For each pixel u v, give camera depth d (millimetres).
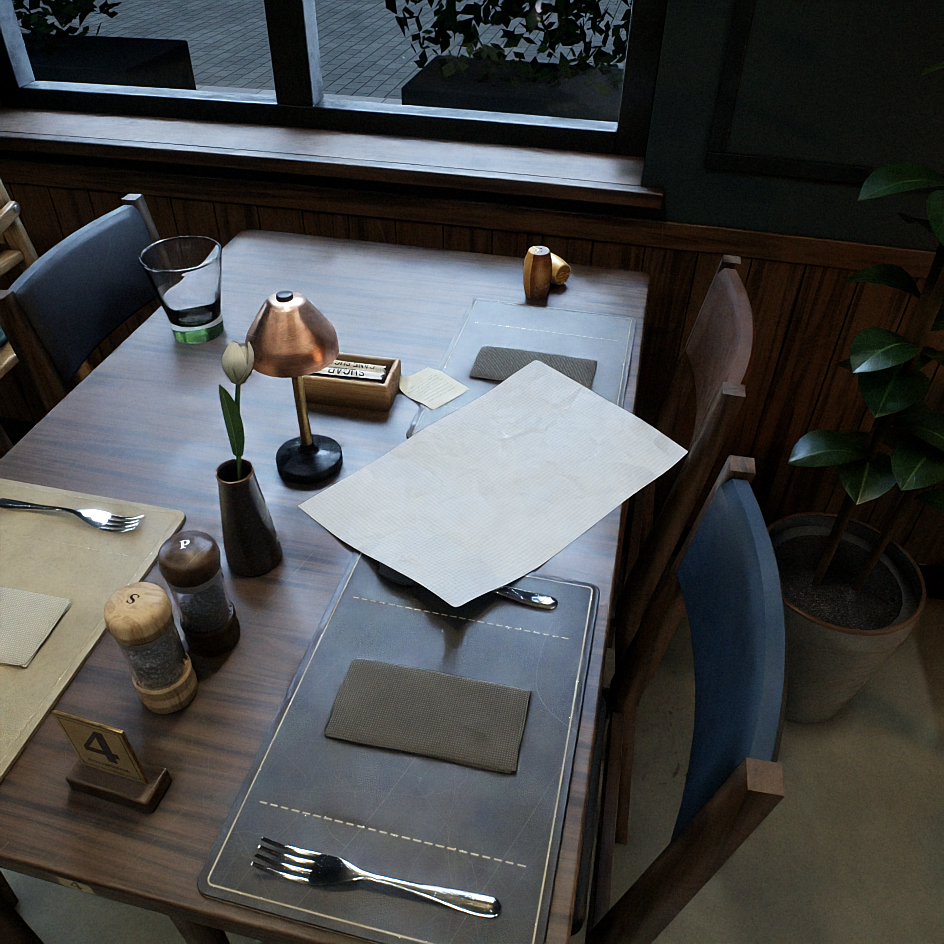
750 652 680
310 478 965
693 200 1385
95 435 1040
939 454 1189
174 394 1112
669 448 1040
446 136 1558
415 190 1485
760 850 1383
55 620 795
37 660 764
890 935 1275
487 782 678
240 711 732
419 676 751
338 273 1396
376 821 650
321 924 589
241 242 1488
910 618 1361
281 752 696
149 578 853
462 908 596
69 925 1270
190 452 1016
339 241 1495
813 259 1397
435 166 1448
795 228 1377
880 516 1719
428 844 636
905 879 1344
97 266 1301
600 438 1038
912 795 1461
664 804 1447
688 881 671
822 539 1555
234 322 1264
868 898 1320
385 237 1557
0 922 1005
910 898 1320
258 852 629
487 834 643
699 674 814
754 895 1325
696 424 1140
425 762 691
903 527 1724
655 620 993
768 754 594
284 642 792
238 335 1234
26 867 628
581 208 1438
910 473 1173
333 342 877
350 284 1365
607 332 1245
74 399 1101
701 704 780
